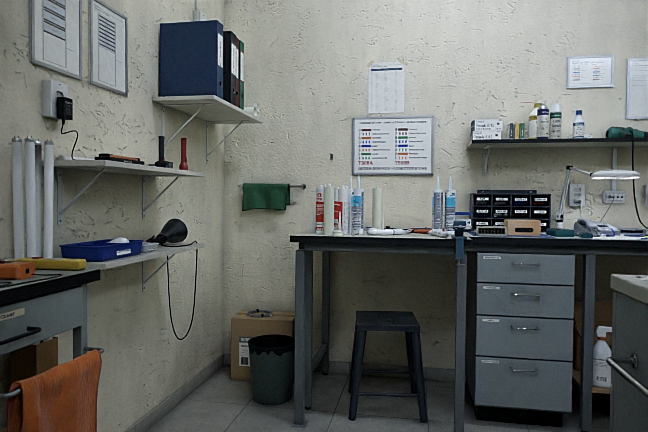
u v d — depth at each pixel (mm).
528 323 2236
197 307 2734
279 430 2234
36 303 1074
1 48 1427
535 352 2234
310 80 2966
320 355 2719
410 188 2877
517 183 2772
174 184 2455
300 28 2969
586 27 2688
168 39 2267
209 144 2861
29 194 1406
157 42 2277
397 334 2913
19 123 1496
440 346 2870
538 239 2211
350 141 2933
